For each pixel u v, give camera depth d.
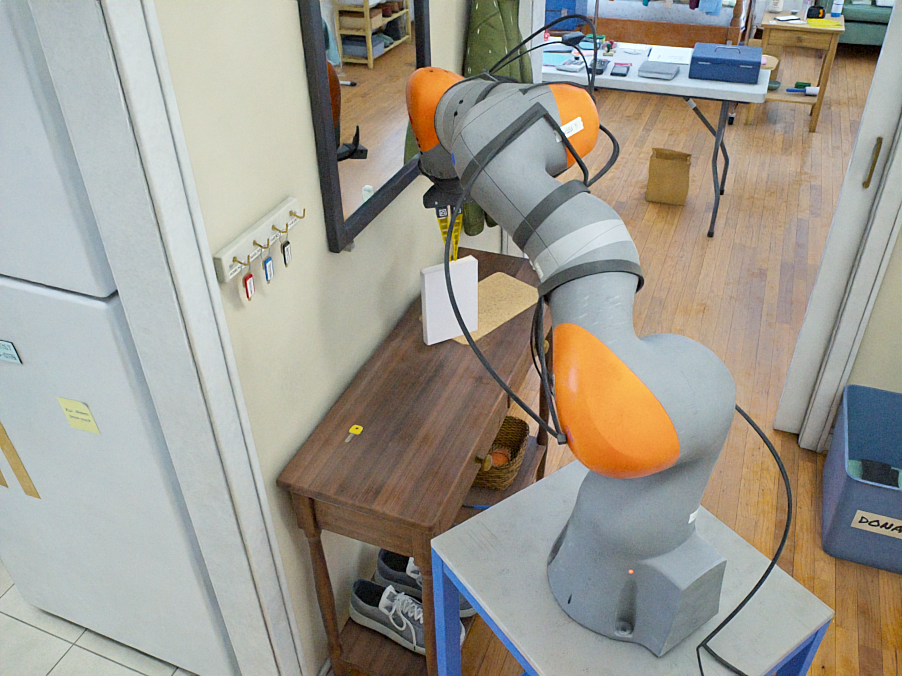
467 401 1.615
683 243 3.762
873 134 2.039
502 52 1.854
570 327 0.990
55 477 1.633
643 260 3.639
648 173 4.436
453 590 1.346
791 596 1.184
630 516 1.058
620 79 3.514
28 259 1.247
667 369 0.944
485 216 2.203
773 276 3.497
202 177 1.100
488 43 1.852
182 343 1.145
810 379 2.509
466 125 1.067
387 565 1.983
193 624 1.776
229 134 1.138
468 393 1.636
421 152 1.496
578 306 0.989
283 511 1.532
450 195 1.571
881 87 1.971
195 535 1.597
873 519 2.097
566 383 0.973
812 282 3.448
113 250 1.088
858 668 1.950
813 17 4.687
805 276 3.490
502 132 1.046
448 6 1.795
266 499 1.420
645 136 4.896
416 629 1.802
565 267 1.012
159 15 0.959
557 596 1.185
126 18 0.894
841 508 2.126
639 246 3.748
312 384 1.541
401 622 1.807
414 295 1.961
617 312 0.974
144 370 1.228
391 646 1.830
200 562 1.634
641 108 5.314
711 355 0.986
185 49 1.015
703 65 3.444
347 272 1.586
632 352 0.951
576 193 1.034
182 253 1.073
